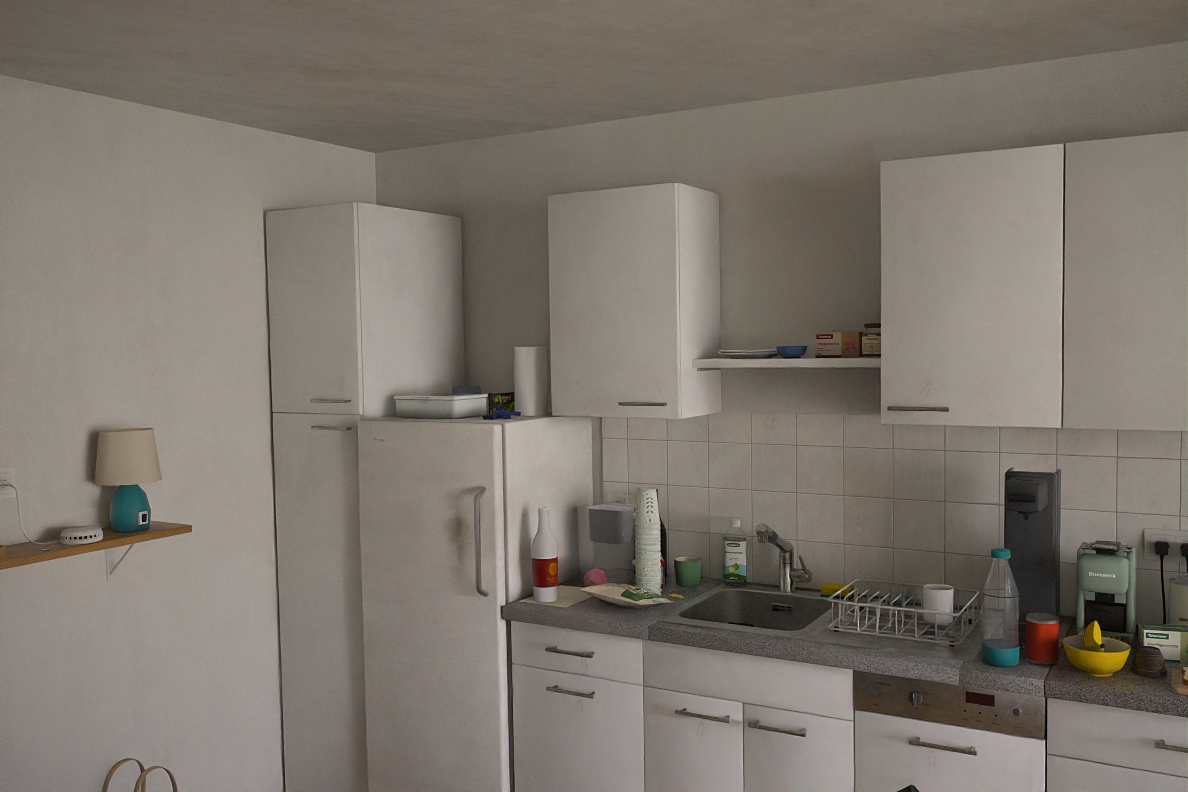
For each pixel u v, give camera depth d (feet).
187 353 11.112
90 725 10.209
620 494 11.970
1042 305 8.649
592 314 10.803
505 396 11.779
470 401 11.346
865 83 10.260
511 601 10.618
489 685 10.546
